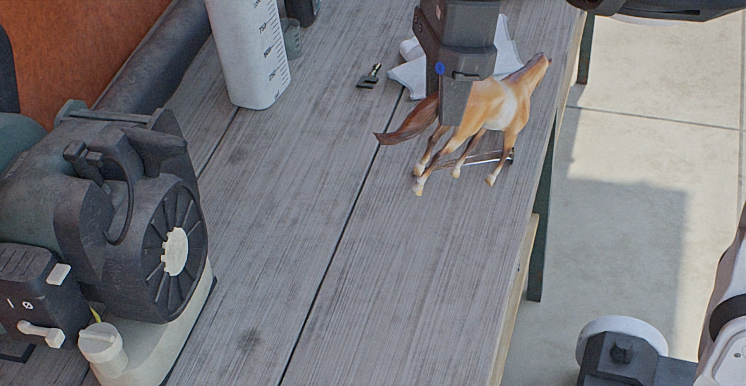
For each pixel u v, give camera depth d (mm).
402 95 1255
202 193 1142
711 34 2797
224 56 1174
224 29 1135
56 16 1146
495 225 1097
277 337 998
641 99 2597
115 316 909
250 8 1113
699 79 2654
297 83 1277
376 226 1099
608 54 2734
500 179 1146
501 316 1012
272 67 1208
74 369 977
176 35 1222
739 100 2592
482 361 973
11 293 808
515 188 1136
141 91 1149
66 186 807
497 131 1204
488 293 1031
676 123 2529
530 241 1852
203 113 1242
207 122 1229
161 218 871
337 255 1071
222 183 1152
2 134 869
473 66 745
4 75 887
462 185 1140
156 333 926
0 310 841
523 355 2044
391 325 1005
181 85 1283
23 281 798
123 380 905
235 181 1154
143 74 1162
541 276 2059
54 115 1186
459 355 979
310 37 1347
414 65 1233
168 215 876
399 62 1303
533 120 1217
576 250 2236
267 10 1150
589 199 2345
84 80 1239
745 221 1247
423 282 1043
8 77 891
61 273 811
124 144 847
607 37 2789
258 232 1097
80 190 805
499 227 1094
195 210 941
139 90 1147
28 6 1085
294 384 959
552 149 1749
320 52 1323
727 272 1265
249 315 1018
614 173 2405
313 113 1235
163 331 929
